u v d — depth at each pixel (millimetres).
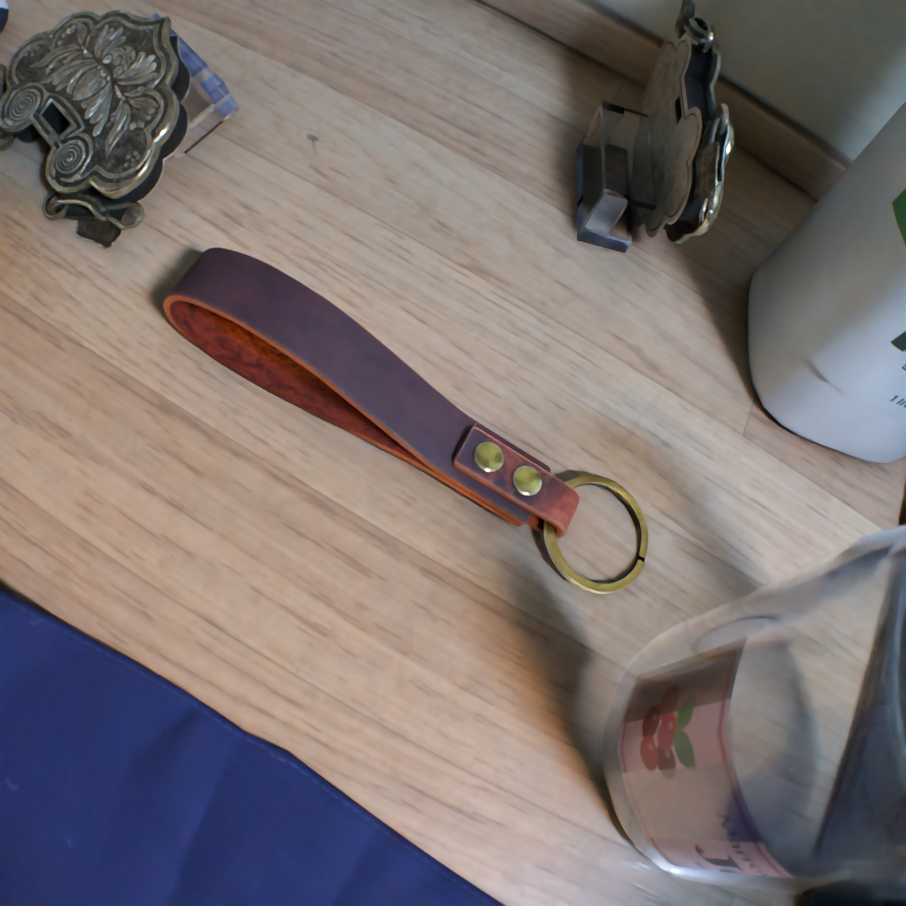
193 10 259
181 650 174
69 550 176
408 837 169
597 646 199
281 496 195
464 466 197
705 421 236
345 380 188
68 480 183
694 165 218
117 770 157
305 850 160
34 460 182
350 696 180
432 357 222
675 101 229
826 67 254
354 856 162
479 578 199
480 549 202
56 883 142
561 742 187
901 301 181
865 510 239
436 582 196
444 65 274
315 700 177
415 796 174
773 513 229
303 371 206
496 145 262
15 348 192
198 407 199
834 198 213
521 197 255
